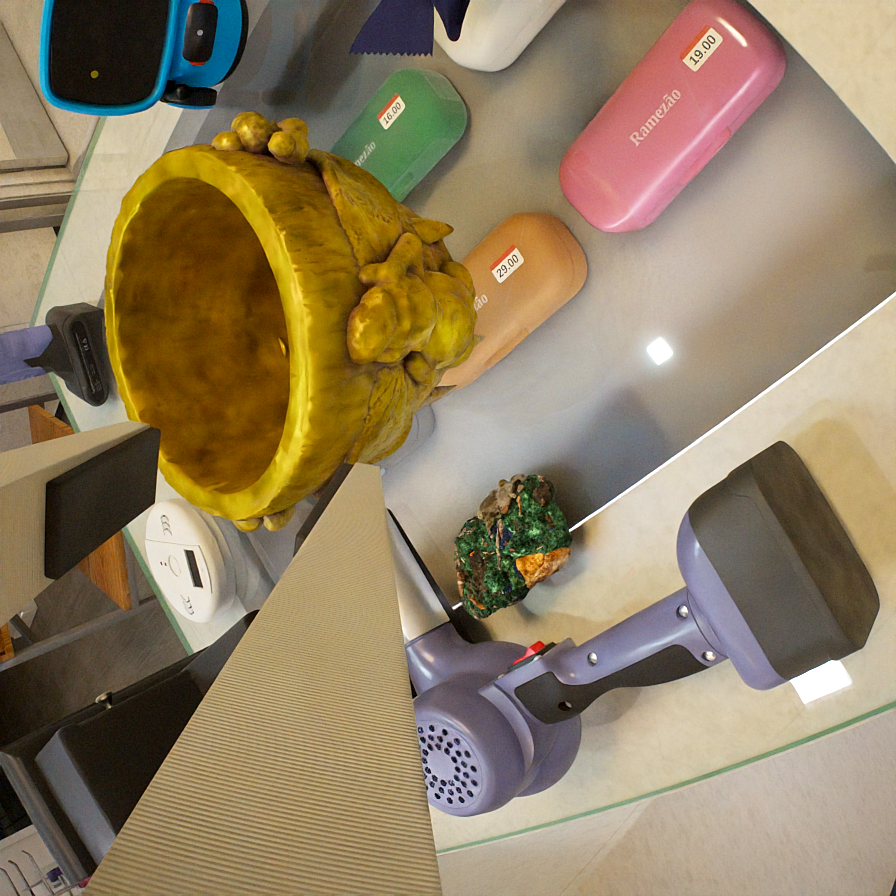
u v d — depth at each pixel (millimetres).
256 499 330
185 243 385
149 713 445
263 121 304
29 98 2599
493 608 404
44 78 401
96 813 404
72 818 454
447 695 377
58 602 3682
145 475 110
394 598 65
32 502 80
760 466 275
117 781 410
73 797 429
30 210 2471
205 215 375
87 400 686
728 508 273
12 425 2741
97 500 93
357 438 327
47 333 645
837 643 252
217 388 415
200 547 607
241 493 336
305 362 289
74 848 453
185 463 377
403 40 391
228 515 349
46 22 385
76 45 405
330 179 312
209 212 375
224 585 617
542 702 357
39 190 2452
